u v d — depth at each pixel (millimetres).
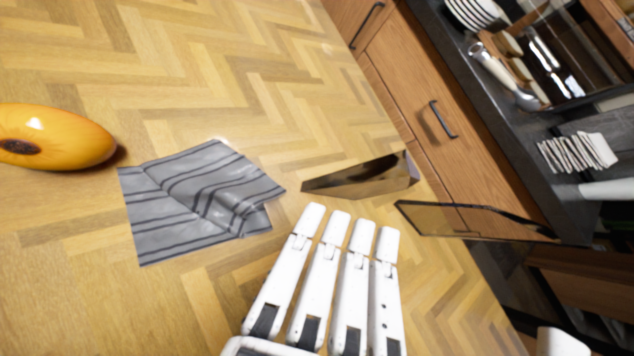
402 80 574
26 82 192
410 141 642
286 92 337
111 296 169
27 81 192
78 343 153
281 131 305
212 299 198
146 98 235
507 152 413
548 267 1718
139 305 174
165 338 175
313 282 85
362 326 76
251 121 288
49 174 177
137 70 241
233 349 56
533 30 434
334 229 110
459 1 417
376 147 394
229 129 268
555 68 427
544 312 1745
